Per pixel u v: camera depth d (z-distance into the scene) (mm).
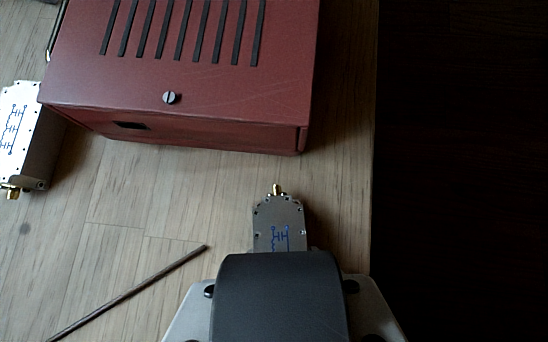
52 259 188
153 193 196
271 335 67
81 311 180
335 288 72
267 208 166
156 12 156
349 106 206
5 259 189
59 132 204
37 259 188
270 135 156
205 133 164
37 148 188
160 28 154
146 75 147
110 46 152
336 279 74
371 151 198
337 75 212
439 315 963
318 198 191
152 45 151
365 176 193
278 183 194
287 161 198
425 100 1150
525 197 1045
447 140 1107
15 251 190
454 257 1005
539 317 951
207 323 85
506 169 1072
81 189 199
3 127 185
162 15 156
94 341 175
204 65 147
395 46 1214
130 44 152
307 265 79
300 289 73
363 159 196
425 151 1100
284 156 199
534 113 1120
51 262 187
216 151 201
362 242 183
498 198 1048
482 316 958
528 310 957
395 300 979
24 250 190
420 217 1042
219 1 157
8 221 195
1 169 178
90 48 152
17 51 228
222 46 150
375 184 1077
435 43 1210
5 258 189
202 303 94
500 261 996
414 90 1162
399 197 1062
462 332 949
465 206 1045
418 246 1018
